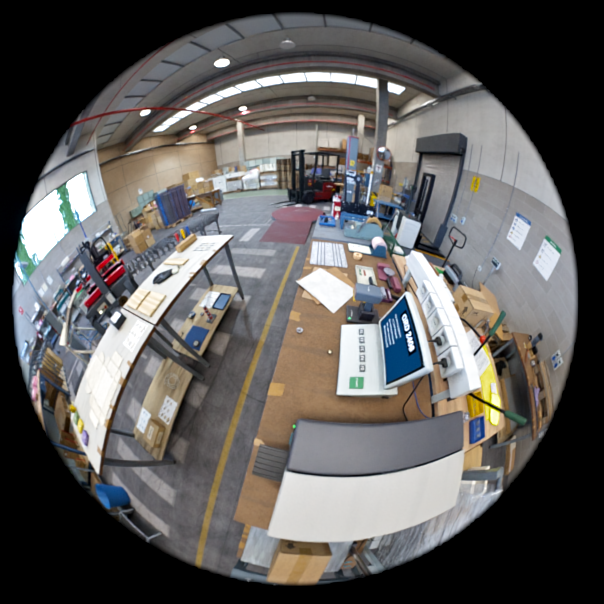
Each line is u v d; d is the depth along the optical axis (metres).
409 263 0.791
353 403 0.464
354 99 3.441
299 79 2.326
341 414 0.441
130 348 0.574
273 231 3.474
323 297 0.807
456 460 0.092
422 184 2.345
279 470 0.272
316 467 0.166
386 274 0.937
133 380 1.113
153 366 1.302
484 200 1.265
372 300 0.598
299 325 0.703
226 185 8.966
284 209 4.679
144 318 0.732
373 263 1.048
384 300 0.746
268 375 1.378
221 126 7.048
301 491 0.132
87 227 1.939
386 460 0.155
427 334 0.632
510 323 0.926
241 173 8.405
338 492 0.125
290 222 3.777
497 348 1.028
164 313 0.784
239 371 1.393
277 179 8.129
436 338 0.422
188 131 5.301
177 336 0.959
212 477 0.642
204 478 0.615
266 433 0.399
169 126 3.696
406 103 2.214
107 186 2.773
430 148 2.264
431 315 0.499
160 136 4.170
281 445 0.372
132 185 4.393
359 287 0.606
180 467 0.625
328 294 0.822
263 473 0.262
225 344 1.592
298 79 2.327
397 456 0.155
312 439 0.204
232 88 2.419
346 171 3.113
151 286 0.950
